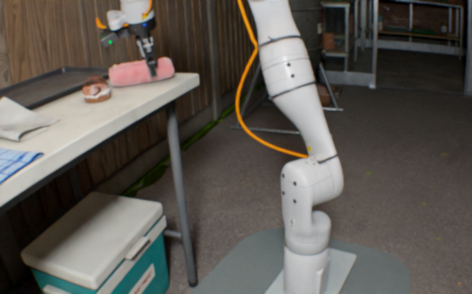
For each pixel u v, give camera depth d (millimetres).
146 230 1111
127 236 1034
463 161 2060
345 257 950
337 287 852
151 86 967
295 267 777
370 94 3359
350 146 2345
